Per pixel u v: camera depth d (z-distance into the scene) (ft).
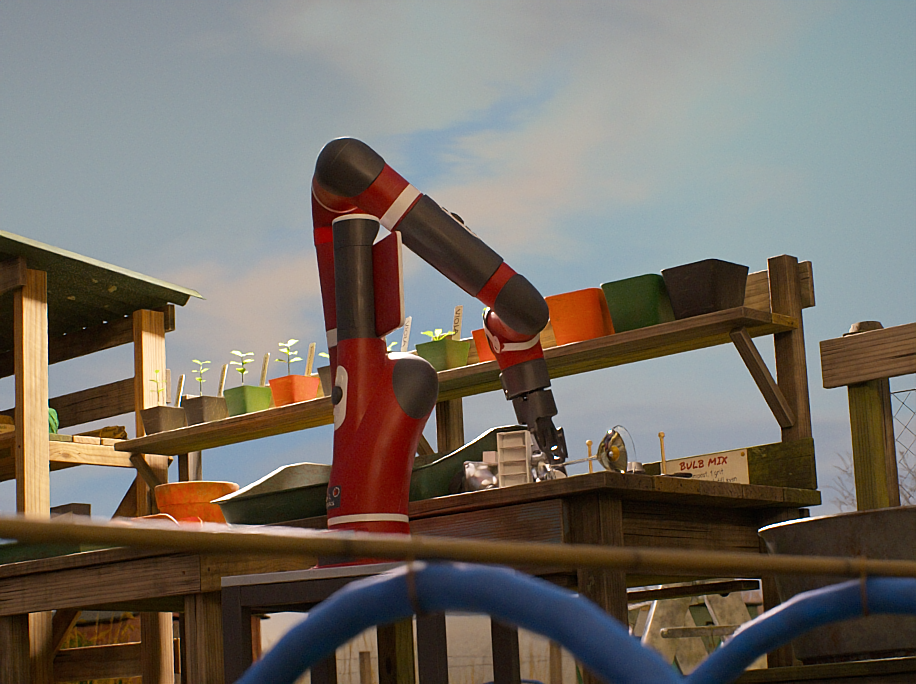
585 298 12.752
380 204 11.063
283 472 13.398
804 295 12.366
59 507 16.861
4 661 14.396
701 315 11.946
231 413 15.165
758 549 12.091
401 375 10.764
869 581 4.257
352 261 10.855
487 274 11.096
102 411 17.218
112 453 16.252
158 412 15.771
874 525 9.864
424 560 3.234
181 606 15.568
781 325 12.044
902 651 9.827
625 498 11.095
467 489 11.660
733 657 4.450
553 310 12.901
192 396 16.294
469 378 13.328
